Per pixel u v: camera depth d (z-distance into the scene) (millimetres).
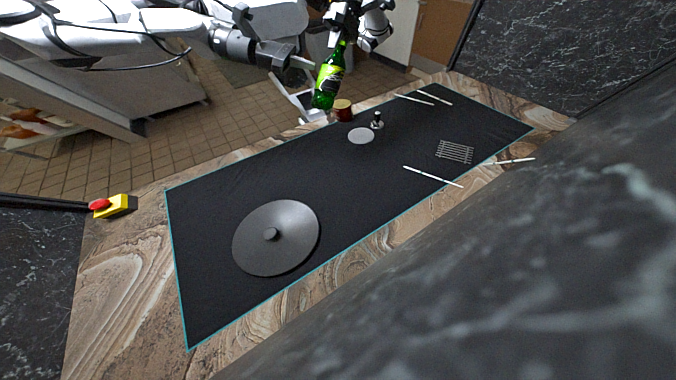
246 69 2793
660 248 65
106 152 1800
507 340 68
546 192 191
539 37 740
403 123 846
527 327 68
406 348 97
